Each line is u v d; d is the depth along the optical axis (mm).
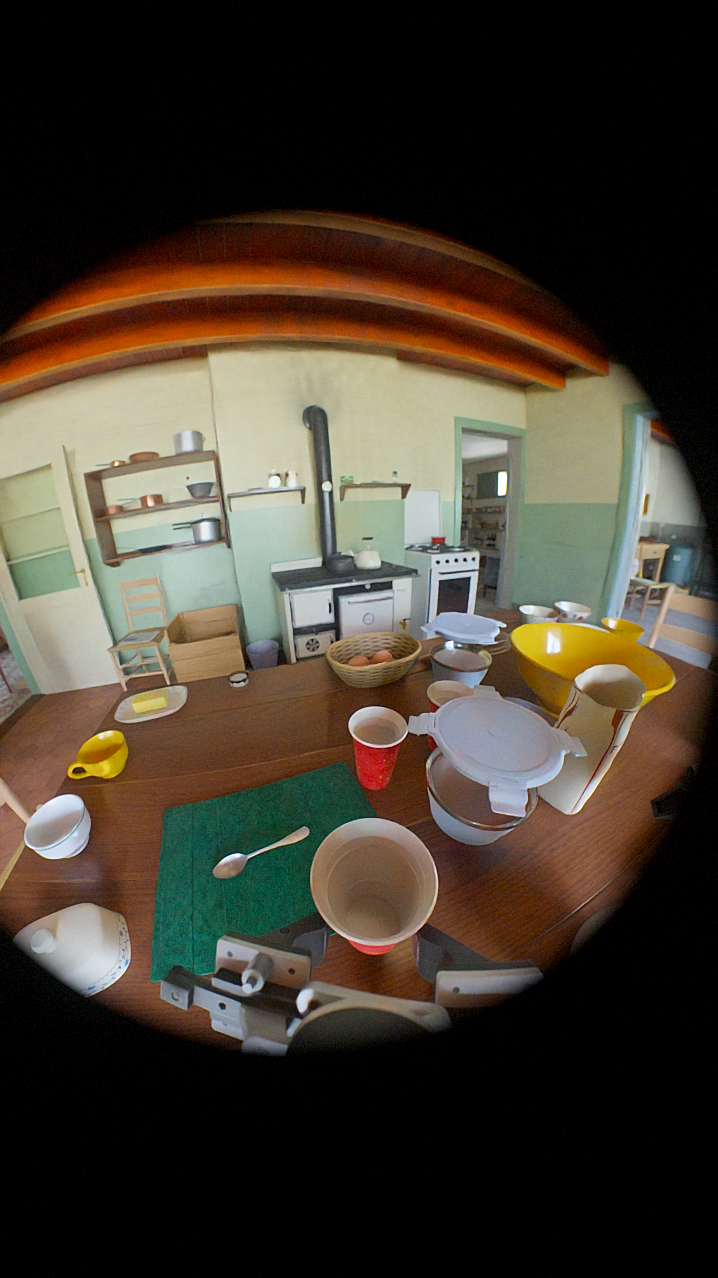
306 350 1620
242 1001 71
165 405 1755
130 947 194
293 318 1328
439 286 1040
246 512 1980
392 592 1773
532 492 2466
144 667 2373
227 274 895
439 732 275
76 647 2094
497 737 254
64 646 2064
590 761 238
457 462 2317
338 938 206
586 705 243
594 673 294
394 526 2231
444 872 250
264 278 931
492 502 5346
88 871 265
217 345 1506
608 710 221
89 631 2080
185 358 1650
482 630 507
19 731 1651
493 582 3393
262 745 483
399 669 596
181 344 1304
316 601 1695
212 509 2116
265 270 914
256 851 288
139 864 282
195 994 74
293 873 271
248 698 629
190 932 212
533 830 267
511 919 189
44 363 1122
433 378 2006
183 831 326
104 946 169
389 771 355
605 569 1890
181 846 305
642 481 1519
